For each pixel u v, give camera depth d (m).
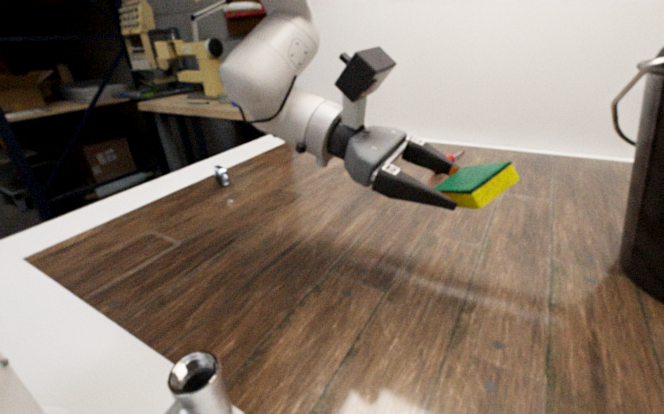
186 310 0.444
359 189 0.757
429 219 0.619
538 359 0.349
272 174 0.874
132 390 0.345
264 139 1.190
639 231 0.416
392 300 0.438
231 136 2.790
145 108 1.939
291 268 0.512
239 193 0.777
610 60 0.776
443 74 0.977
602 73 0.792
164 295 0.473
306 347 0.380
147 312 0.445
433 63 0.979
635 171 0.419
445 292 0.446
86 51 3.434
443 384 0.330
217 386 0.276
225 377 0.352
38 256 0.585
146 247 0.590
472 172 0.373
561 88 0.845
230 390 0.338
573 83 0.828
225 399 0.291
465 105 0.980
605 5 0.743
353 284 0.471
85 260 0.565
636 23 0.730
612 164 0.800
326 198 0.726
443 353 0.362
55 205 2.601
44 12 3.559
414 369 0.347
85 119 2.576
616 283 0.442
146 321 0.430
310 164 0.926
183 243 0.595
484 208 0.644
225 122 2.759
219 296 0.465
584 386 0.320
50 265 0.558
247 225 0.639
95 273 0.530
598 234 0.544
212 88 1.884
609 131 0.830
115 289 0.492
